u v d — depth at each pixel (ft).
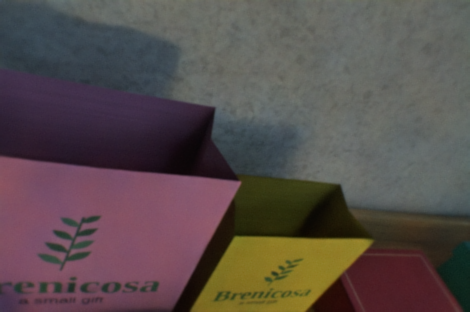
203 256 1.158
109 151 0.966
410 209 2.023
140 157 1.004
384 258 1.609
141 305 1.035
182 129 0.969
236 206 1.214
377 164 1.682
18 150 0.900
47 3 0.931
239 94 1.251
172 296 1.035
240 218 1.263
